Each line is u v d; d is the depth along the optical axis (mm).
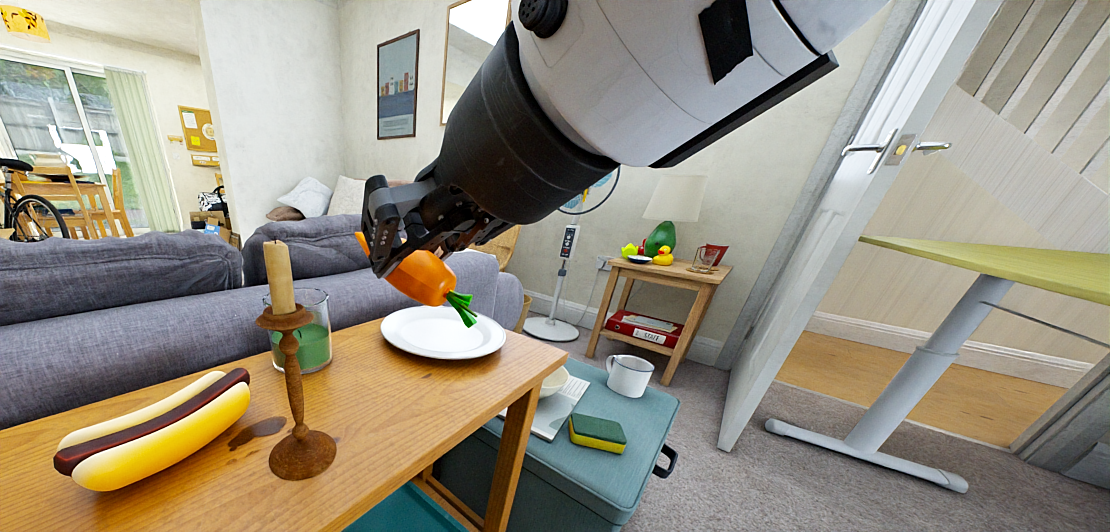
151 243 459
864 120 1274
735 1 77
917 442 1306
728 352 1755
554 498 646
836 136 1335
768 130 1468
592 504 585
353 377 419
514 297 1033
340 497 260
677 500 1017
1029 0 1991
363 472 283
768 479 1106
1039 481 1143
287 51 3044
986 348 1888
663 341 1635
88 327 379
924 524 973
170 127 4663
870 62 1239
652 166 136
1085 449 1137
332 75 3379
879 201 842
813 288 958
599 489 576
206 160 5023
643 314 2008
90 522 234
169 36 3923
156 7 3244
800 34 86
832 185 1318
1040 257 747
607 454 643
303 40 3101
